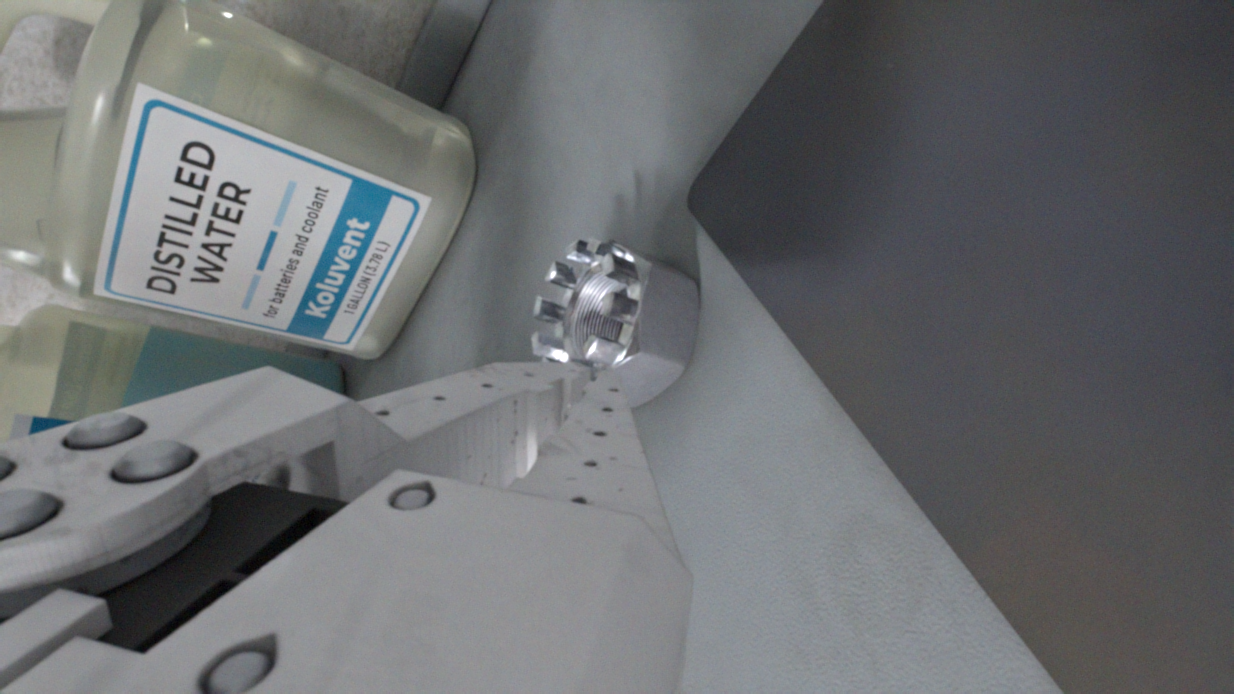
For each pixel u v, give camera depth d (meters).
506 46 0.398
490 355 0.294
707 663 0.147
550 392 0.107
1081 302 0.101
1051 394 0.101
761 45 0.191
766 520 0.144
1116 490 0.092
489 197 0.351
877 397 0.126
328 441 0.067
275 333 0.396
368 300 0.391
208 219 0.323
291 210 0.334
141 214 0.311
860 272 0.137
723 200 0.180
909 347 0.123
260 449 0.060
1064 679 0.091
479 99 0.416
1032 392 0.104
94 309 0.519
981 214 0.118
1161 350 0.092
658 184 0.217
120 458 0.053
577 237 0.255
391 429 0.076
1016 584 0.099
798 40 0.172
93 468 0.053
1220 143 0.092
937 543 0.113
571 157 0.279
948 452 0.112
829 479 0.134
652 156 0.225
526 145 0.326
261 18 0.429
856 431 0.132
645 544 0.055
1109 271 0.099
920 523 0.116
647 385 0.181
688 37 0.226
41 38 0.396
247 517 0.060
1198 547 0.083
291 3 0.430
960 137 0.126
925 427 0.116
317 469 0.072
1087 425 0.096
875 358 0.128
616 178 0.241
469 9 0.451
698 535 0.160
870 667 0.117
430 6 0.460
